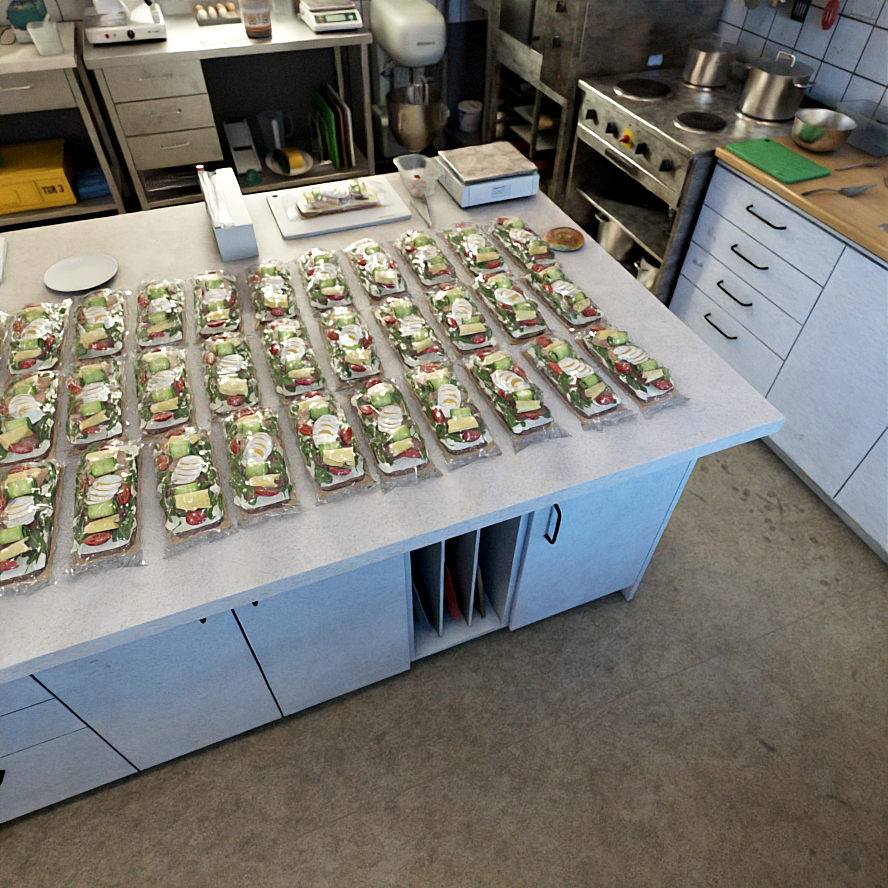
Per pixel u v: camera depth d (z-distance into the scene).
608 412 1.221
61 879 1.452
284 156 3.650
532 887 1.459
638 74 2.741
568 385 1.244
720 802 1.587
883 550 2.082
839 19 2.289
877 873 1.490
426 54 3.229
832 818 1.567
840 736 1.703
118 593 0.942
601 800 1.585
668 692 1.776
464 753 1.655
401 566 1.321
